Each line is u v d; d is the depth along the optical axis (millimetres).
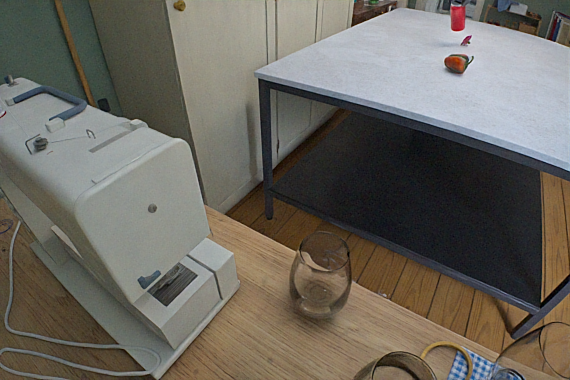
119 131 273
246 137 1484
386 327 431
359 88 984
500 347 1090
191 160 278
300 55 1245
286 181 1498
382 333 424
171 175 264
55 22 998
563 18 3036
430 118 841
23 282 477
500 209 1346
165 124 1225
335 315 446
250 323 437
